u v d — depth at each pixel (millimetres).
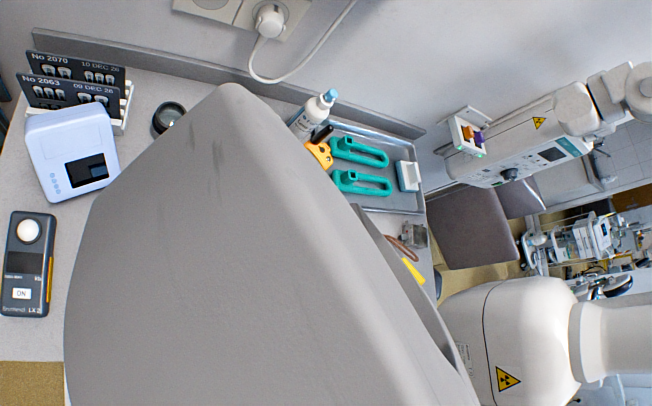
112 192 71
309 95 554
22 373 752
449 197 1476
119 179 72
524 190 1693
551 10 356
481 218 1380
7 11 271
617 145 2367
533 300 272
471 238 1458
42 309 270
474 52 461
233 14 361
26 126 256
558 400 237
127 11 331
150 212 55
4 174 291
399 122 672
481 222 1387
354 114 628
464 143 636
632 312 213
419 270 644
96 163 322
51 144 269
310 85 543
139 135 408
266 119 59
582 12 349
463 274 2195
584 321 240
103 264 58
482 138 663
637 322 201
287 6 358
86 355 52
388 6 374
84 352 53
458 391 54
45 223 294
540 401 244
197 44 414
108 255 58
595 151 2563
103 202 72
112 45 370
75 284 62
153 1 326
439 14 385
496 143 688
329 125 414
